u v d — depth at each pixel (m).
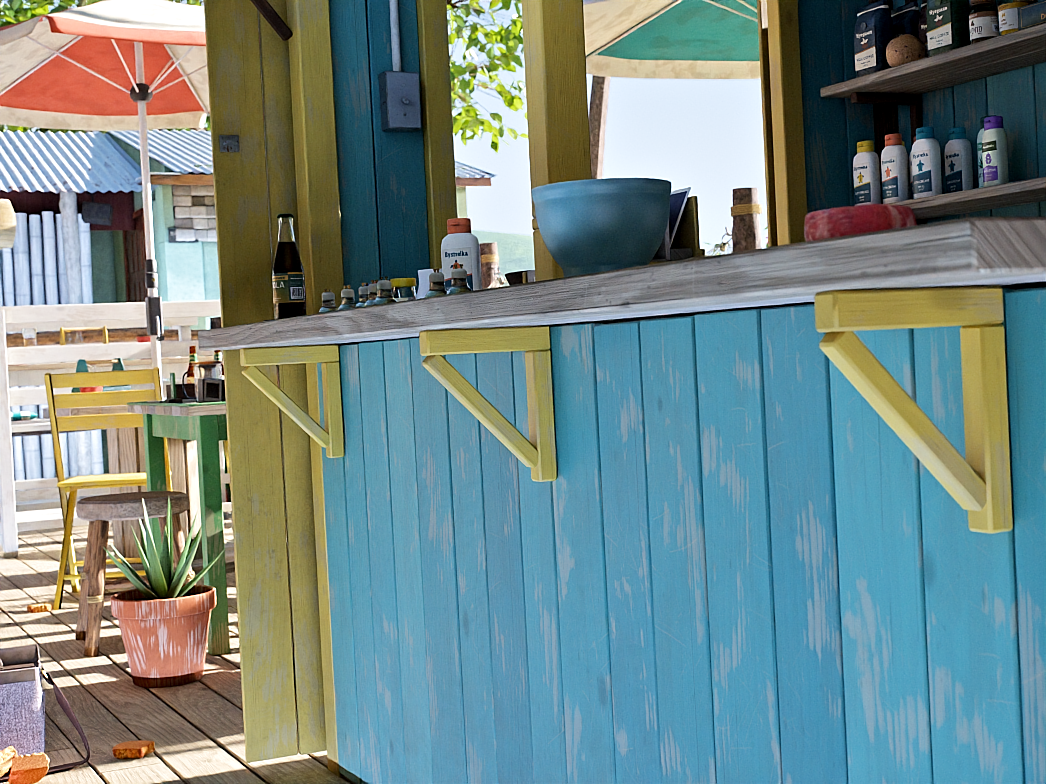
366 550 2.836
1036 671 1.330
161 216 10.052
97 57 6.860
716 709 1.792
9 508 7.163
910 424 1.291
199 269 10.114
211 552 4.427
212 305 7.692
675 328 1.825
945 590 1.427
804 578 1.624
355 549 2.890
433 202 3.169
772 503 1.668
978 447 1.335
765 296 1.347
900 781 1.502
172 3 6.303
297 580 3.128
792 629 1.648
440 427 2.486
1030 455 1.322
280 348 2.848
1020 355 1.326
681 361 1.818
